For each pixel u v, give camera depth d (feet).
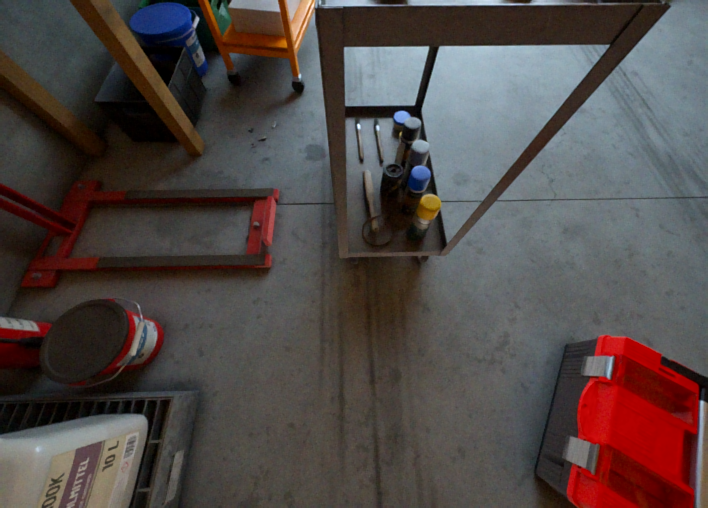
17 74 3.044
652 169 4.028
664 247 3.474
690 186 3.895
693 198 3.805
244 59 5.151
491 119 4.473
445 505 2.383
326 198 3.783
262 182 3.899
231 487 2.431
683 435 2.102
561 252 3.439
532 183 3.908
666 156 4.139
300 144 4.218
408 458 2.525
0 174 3.040
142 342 2.612
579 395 2.332
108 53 4.460
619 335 3.006
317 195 3.804
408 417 2.665
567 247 3.470
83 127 3.799
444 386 2.783
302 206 3.724
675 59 5.199
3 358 2.419
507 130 4.365
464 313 3.104
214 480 2.451
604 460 1.950
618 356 2.267
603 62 1.044
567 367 2.733
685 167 4.046
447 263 3.369
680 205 3.753
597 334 3.010
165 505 2.167
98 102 3.567
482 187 3.874
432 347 2.945
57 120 3.462
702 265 3.369
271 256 3.348
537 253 3.432
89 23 2.495
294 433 2.606
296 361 2.880
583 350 2.646
